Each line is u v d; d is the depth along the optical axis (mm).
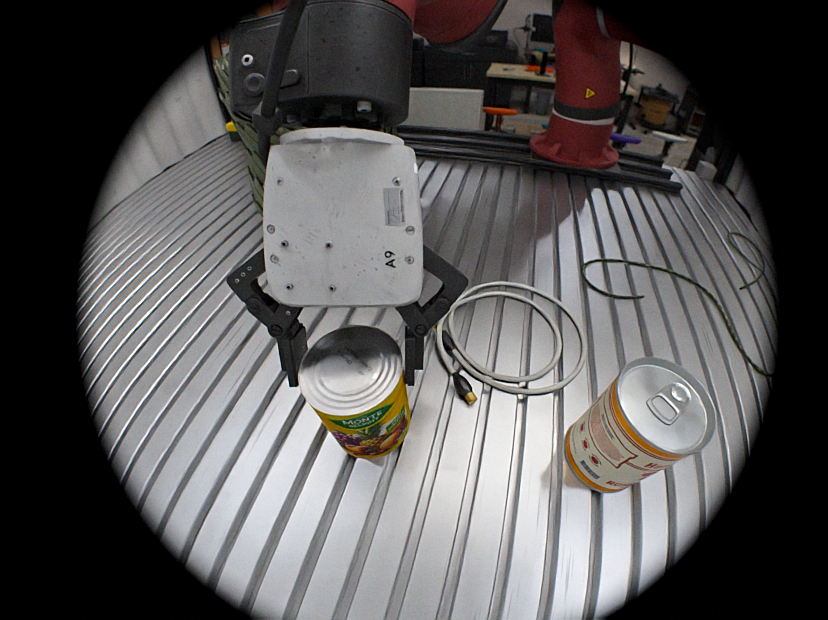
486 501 247
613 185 624
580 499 244
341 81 137
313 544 228
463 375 327
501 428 289
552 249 472
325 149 159
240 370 334
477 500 248
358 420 204
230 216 558
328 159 161
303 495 250
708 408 185
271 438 283
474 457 283
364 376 214
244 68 137
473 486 266
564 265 446
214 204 595
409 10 145
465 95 1488
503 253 466
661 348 345
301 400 317
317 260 181
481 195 586
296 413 313
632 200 582
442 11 192
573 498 245
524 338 374
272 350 352
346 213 172
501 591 211
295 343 212
